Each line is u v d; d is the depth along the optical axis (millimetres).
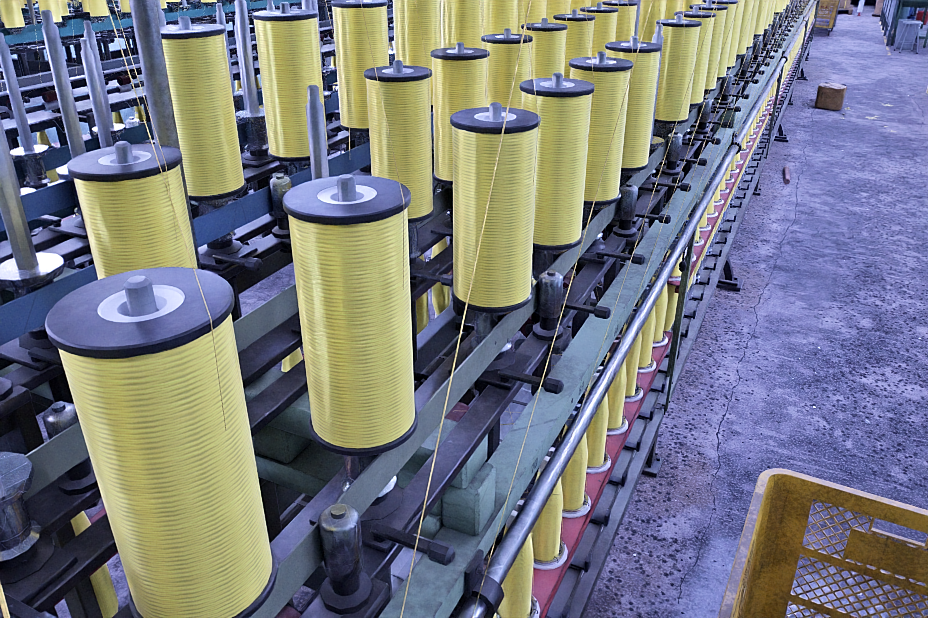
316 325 482
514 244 686
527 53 1140
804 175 5995
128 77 3520
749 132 4179
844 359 3441
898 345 3554
